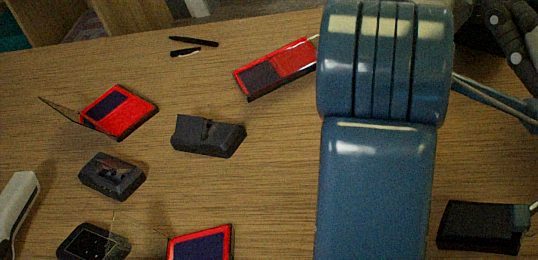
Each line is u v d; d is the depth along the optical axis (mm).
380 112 455
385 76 441
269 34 1330
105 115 1287
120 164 1125
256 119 1153
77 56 1514
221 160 1105
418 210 457
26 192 1124
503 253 813
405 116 455
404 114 453
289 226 958
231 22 1408
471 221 842
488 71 1059
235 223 995
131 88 1346
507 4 842
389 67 440
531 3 840
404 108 450
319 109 464
